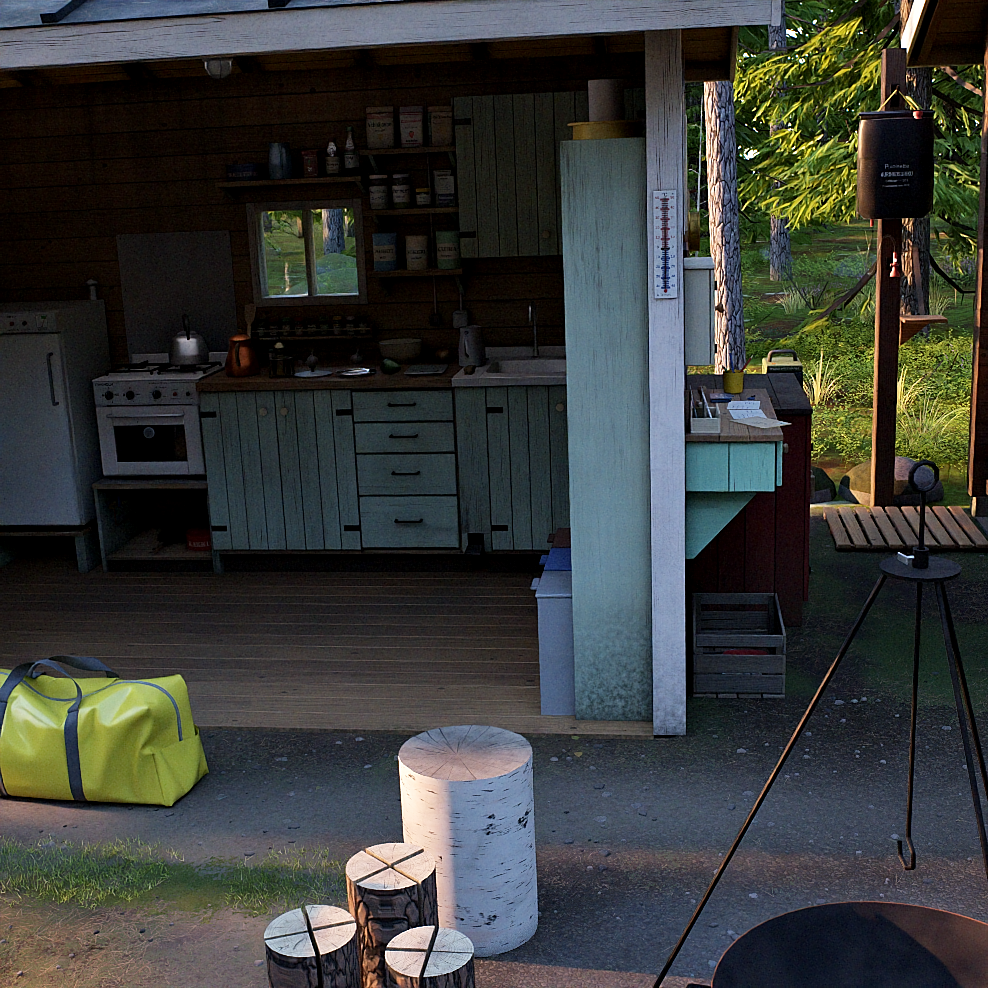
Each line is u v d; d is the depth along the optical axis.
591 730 4.140
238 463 5.761
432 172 5.929
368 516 5.740
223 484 5.795
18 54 3.479
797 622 4.972
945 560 2.003
